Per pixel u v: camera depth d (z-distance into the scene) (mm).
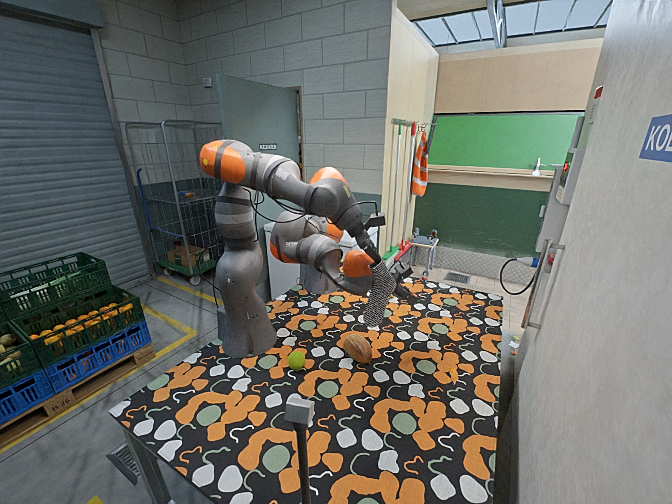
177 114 3510
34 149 2460
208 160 914
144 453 1045
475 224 3544
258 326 1208
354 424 920
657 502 296
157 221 3549
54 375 1724
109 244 3084
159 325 2669
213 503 763
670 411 310
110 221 3061
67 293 2047
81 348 1819
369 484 756
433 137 3786
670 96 449
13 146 2345
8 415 1565
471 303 1615
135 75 3044
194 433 885
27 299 1918
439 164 3681
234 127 2297
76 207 2783
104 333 1931
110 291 2247
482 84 3462
